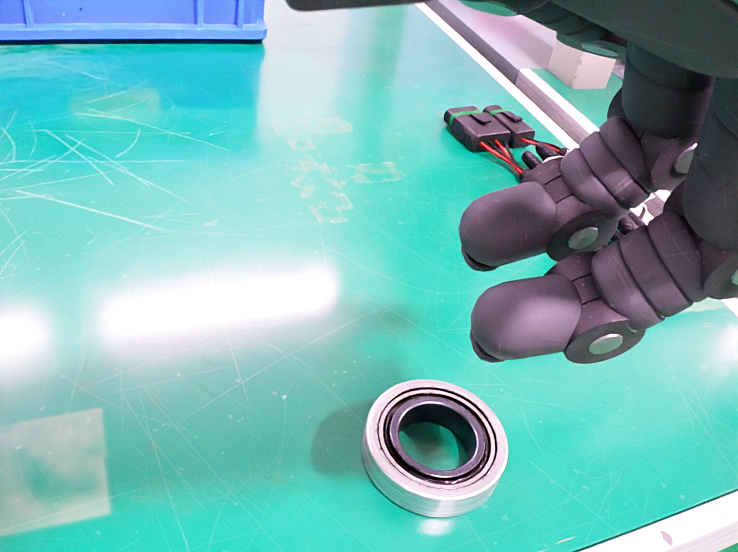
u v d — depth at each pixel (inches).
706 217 5.21
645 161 6.05
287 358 11.42
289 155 16.22
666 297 5.75
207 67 19.18
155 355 11.04
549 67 22.62
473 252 6.66
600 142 6.28
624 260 5.94
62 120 16.03
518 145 18.07
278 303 12.38
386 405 10.35
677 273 5.64
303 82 19.28
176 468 9.54
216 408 10.44
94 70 18.17
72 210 13.52
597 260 6.15
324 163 16.17
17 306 11.37
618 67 23.72
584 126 19.85
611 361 12.48
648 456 10.91
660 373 12.42
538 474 10.36
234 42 20.74
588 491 10.24
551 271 6.46
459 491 9.34
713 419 11.72
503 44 24.00
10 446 9.36
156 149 15.62
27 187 13.88
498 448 9.99
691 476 10.71
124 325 11.43
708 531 9.99
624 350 6.42
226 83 18.59
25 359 10.56
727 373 12.68
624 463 10.74
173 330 11.51
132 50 19.40
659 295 5.76
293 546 8.93
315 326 12.08
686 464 10.88
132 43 19.76
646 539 9.71
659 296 5.76
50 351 10.76
